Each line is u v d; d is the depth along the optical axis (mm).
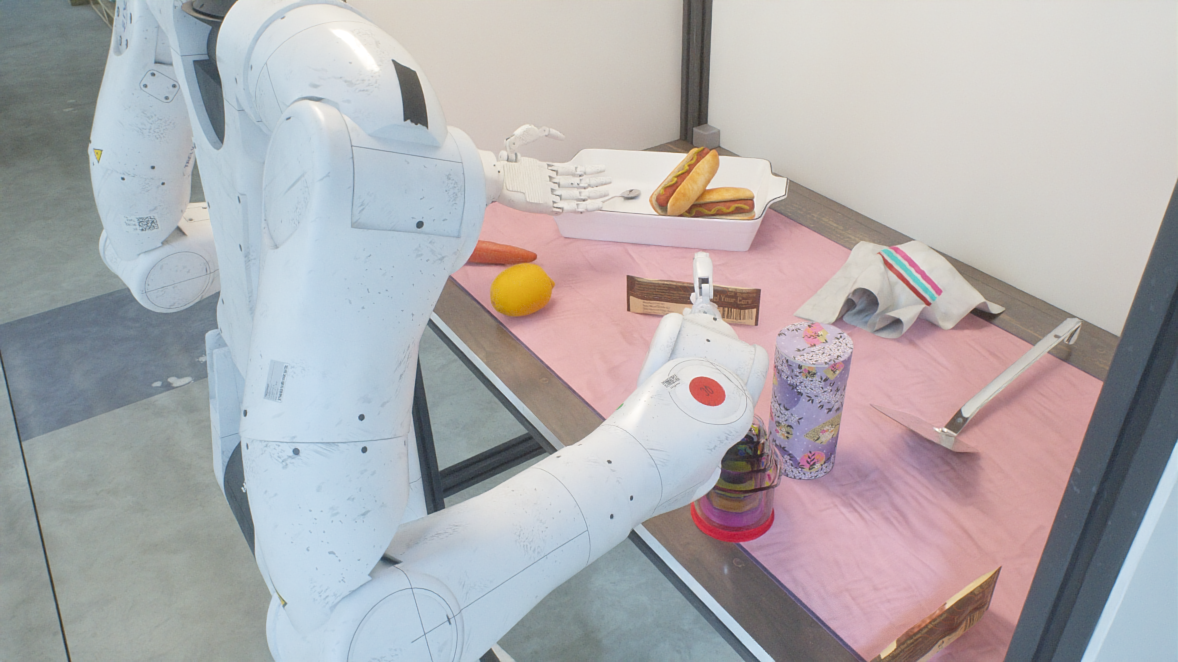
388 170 494
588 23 1590
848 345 945
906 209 1451
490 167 1214
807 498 989
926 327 1251
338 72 506
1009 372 1125
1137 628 536
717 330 815
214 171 715
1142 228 1143
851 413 1105
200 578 1946
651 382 695
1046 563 518
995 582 839
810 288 1344
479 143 1581
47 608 1894
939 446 1051
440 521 574
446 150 523
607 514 621
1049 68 1174
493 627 558
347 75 505
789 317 1282
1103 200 1173
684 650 1757
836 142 1529
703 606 933
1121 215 1160
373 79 505
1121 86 1106
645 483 647
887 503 979
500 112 1575
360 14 594
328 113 489
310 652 505
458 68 1493
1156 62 1064
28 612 1887
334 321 482
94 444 2324
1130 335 429
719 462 729
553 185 1300
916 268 1268
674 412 676
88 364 2618
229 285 777
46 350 2685
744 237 1416
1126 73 1096
